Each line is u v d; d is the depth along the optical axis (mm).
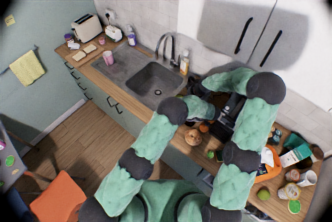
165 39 1320
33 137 1853
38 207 1160
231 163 420
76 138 1986
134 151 468
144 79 1508
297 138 993
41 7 1235
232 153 419
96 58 1466
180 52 1310
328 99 505
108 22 1684
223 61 1102
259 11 484
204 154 1012
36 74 1453
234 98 917
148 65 1452
